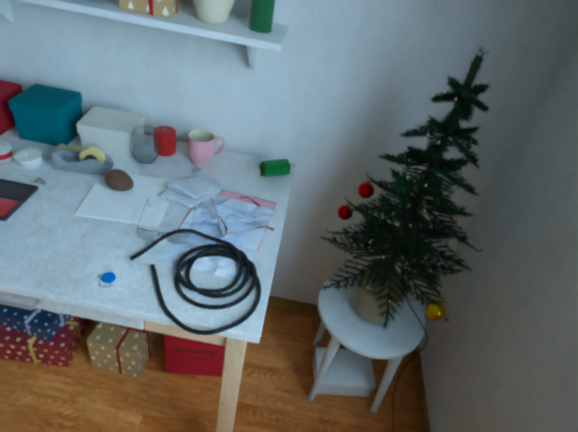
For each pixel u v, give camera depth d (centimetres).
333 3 115.9
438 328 164.2
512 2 110.4
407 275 122.1
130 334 152.2
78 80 139.1
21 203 109.6
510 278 120.8
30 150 124.7
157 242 103.7
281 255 174.6
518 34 114.7
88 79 138.5
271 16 110.1
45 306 99.6
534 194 117.2
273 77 130.3
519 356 109.3
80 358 159.4
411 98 128.8
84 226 107.7
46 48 133.9
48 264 96.8
